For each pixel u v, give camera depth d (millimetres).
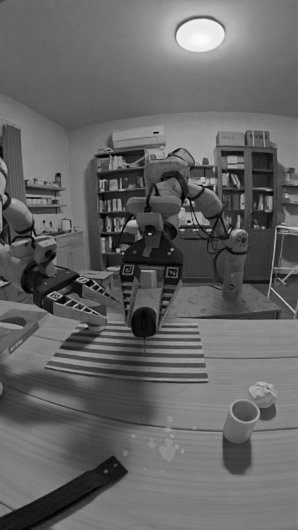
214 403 266
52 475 160
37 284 311
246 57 1290
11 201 622
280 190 2677
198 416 247
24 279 375
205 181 2890
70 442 207
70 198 3367
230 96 2068
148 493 148
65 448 197
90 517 119
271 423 214
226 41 1125
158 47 1278
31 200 2347
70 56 1294
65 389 300
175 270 322
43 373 333
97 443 209
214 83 1821
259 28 898
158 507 132
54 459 180
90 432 225
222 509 122
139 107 2483
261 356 356
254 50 1170
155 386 311
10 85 1503
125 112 2618
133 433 226
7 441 191
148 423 241
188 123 2683
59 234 2529
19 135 1957
